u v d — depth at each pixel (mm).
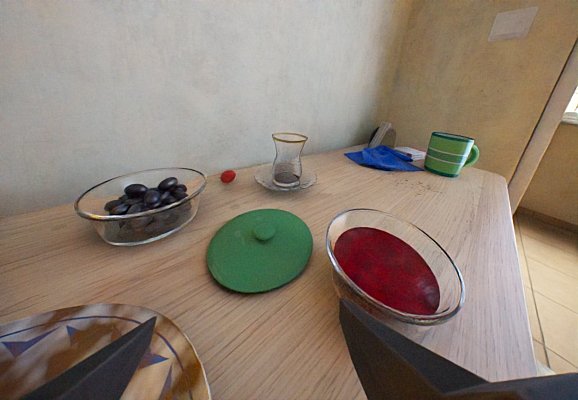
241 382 99
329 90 510
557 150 1494
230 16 295
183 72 273
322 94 495
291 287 151
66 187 225
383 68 684
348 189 329
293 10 368
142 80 245
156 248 172
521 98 523
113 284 138
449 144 426
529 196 1629
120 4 215
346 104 585
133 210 175
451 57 629
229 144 354
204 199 254
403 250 170
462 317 143
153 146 273
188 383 86
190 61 275
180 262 161
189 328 118
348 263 150
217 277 146
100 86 221
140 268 152
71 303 124
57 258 153
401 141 779
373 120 747
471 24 584
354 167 442
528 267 1071
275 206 256
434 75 670
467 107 611
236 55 318
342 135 619
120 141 247
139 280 143
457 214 287
